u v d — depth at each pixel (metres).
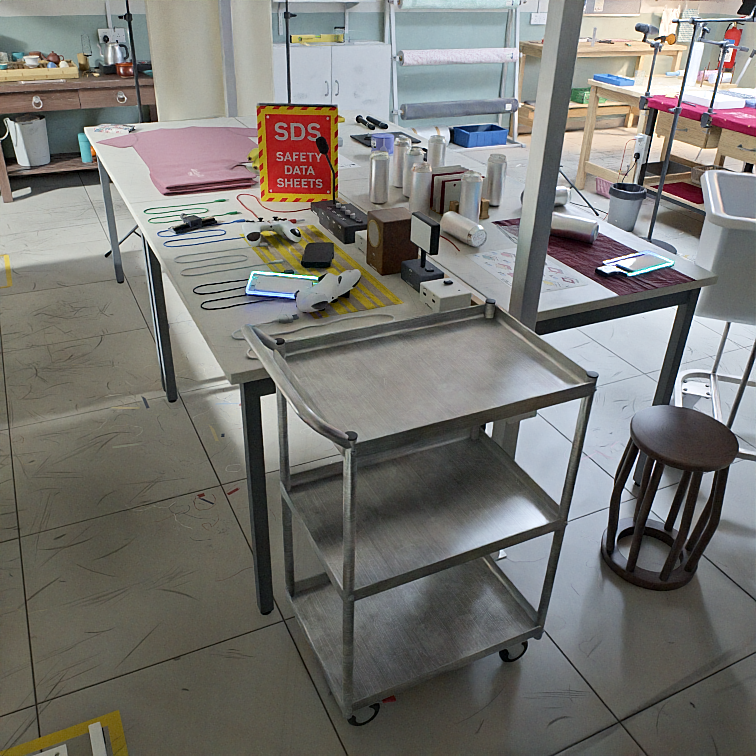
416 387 1.403
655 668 1.820
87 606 1.927
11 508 2.241
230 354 1.569
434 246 1.815
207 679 1.751
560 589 2.036
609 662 1.832
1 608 1.910
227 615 1.920
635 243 2.247
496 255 2.116
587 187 5.454
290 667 1.789
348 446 1.191
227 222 2.283
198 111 3.853
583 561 2.133
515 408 1.326
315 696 1.723
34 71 4.534
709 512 2.056
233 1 3.652
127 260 3.955
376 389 1.392
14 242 4.132
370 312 1.767
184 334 3.249
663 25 6.945
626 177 4.955
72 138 5.228
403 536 1.537
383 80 5.691
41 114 5.068
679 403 2.576
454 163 2.981
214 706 1.690
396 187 2.662
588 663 1.827
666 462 1.839
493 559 1.920
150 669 1.769
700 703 1.736
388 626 1.755
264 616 1.922
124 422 2.655
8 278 3.703
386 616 1.781
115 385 2.868
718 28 7.315
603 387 2.981
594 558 2.144
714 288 2.150
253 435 1.626
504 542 1.507
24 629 1.856
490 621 1.778
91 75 4.765
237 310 1.753
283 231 2.146
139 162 2.844
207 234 2.186
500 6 5.992
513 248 2.170
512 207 2.509
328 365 1.463
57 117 5.121
